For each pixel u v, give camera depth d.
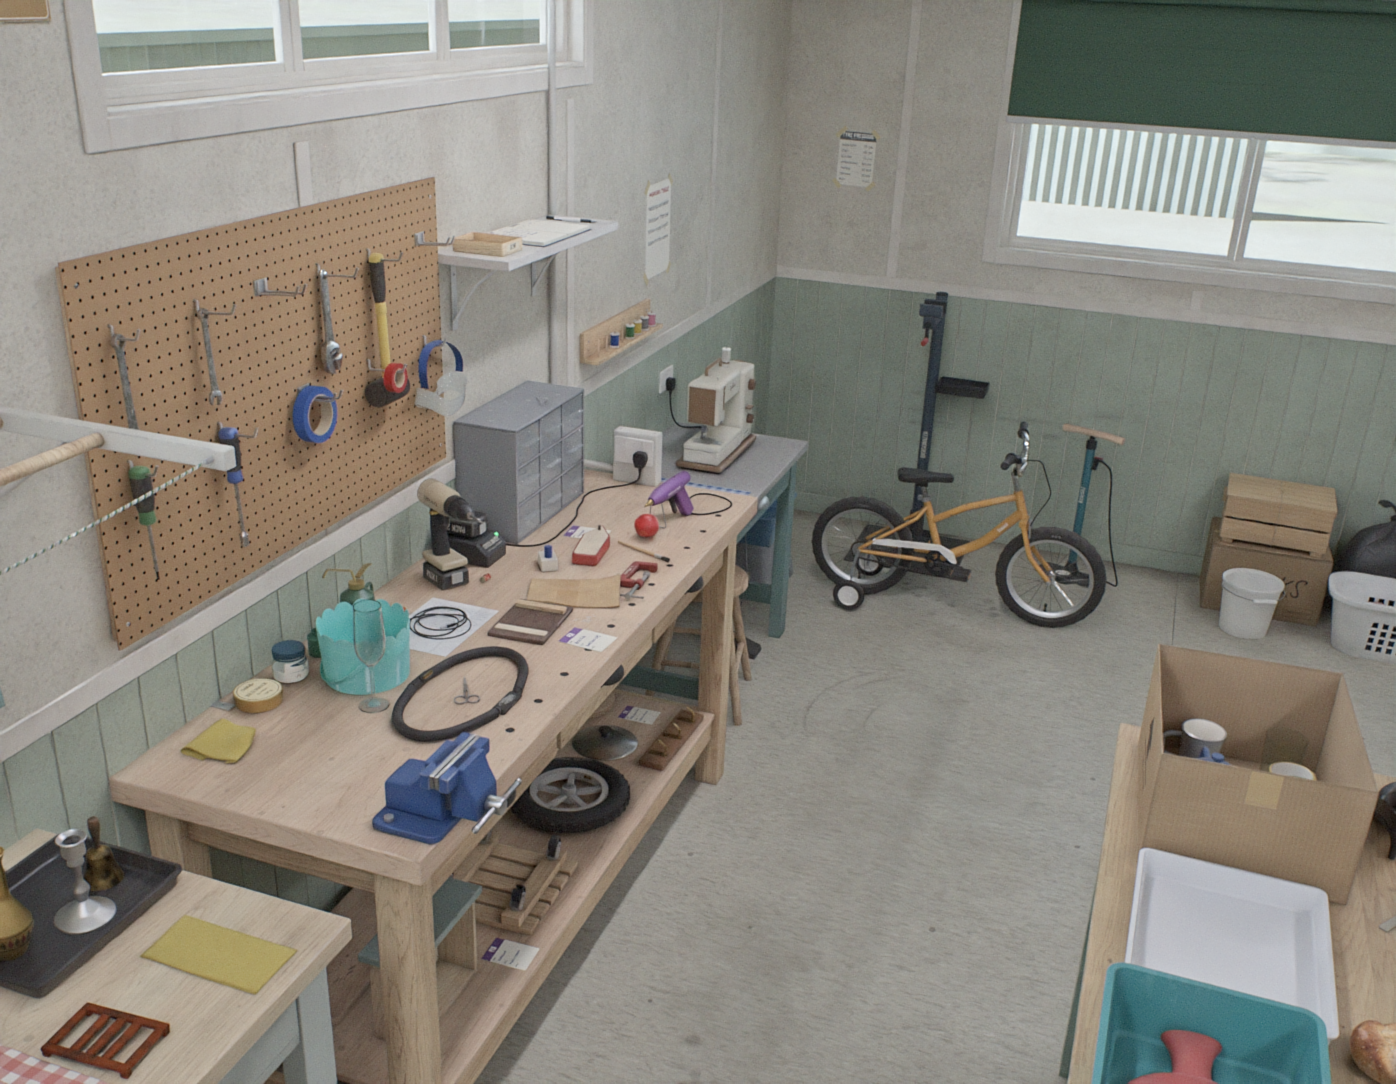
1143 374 5.325
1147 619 5.148
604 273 3.979
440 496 2.988
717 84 4.599
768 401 5.921
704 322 4.912
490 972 2.849
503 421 3.261
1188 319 5.187
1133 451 5.452
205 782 2.317
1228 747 2.582
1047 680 4.663
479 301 3.285
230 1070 1.829
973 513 5.787
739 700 4.285
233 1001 1.834
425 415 3.086
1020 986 3.229
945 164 5.290
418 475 3.151
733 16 4.651
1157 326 5.239
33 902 2.003
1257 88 4.805
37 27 1.914
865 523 5.949
